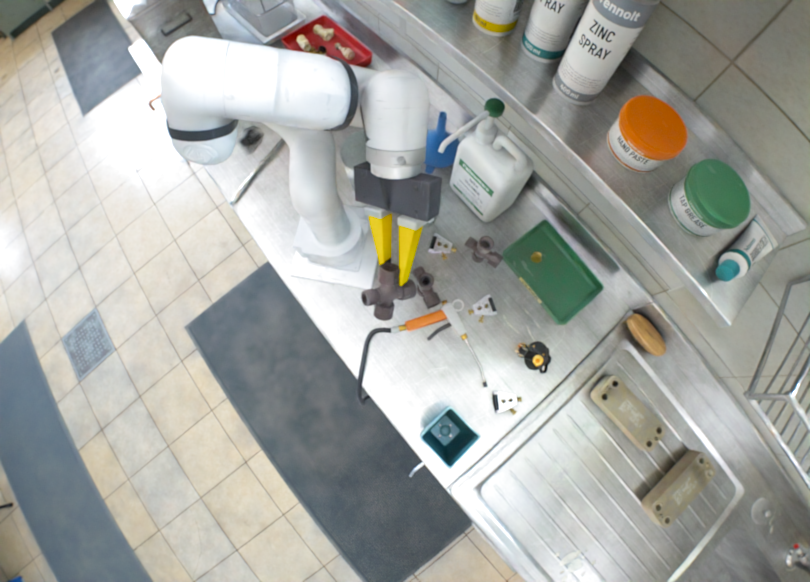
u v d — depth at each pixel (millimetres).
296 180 529
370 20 885
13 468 1421
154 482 1450
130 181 1846
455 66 705
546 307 755
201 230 1766
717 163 345
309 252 715
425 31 461
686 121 412
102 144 1919
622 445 710
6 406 1504
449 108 862
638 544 655
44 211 1805
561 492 688
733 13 289
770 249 366
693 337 670
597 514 674
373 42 925
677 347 711
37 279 1694
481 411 724
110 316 1647
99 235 1761
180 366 1590
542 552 656
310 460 1492
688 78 382
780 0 242
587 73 370
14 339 1600
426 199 423
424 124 393
